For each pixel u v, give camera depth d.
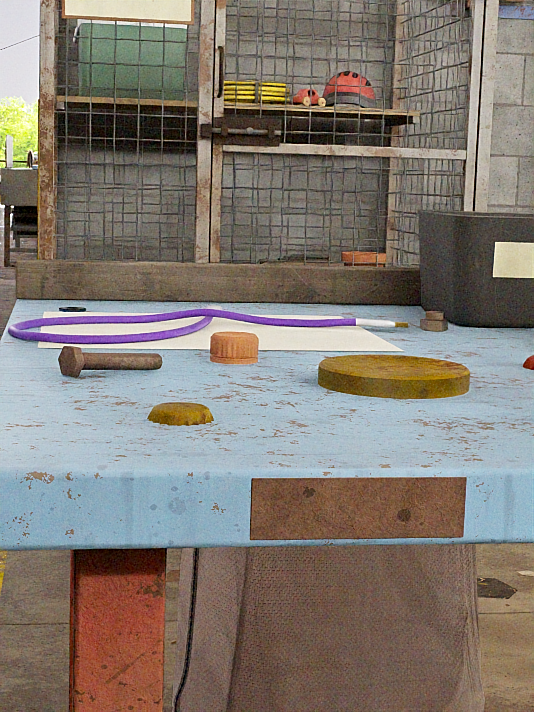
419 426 0.602
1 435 0.552
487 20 3.795
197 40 4.798
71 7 3.602
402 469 0.517
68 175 4.800
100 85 4.381
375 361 0.731
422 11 4.912
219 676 1.452
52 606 2.600
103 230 4.799
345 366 0.708
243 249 4.944
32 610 2.573
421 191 5.019
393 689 1.480
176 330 0.887
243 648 1.430
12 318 0.978
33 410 0.611
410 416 0.627
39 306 1.068
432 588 1.482
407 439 0.571
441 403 0.666
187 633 1.503
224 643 1.449
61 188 4.803
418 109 4.967
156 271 1.132
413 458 0.533
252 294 1.148
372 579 1.449
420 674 1.487
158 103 4.350
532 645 2.468
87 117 4.778
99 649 0.549
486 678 2.297
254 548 1.423
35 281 1.117
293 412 0.628
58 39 4.720
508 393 0.705
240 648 1.431
